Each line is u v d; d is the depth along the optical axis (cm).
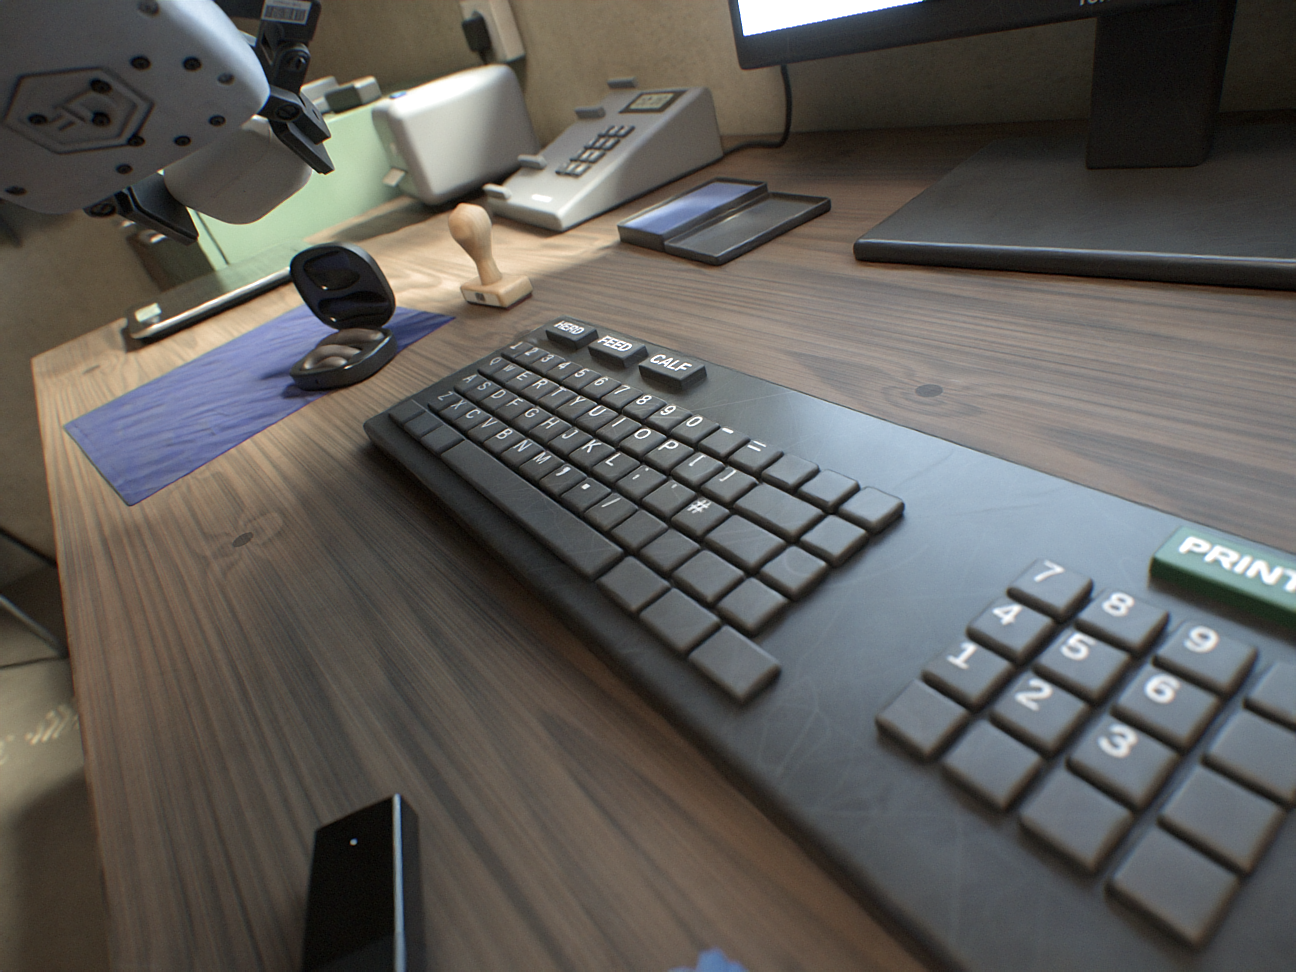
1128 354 31.4
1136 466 26.1
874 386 34.7
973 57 60.7
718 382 35.7
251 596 34.7
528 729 24.0
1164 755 16.0
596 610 25.3
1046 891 15.1
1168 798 15.4
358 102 107.0
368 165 108.7
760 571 23.9
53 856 124.6
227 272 89.7
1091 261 36.6
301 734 26.6
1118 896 14.4
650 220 60.8
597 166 71.3
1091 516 22.7
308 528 38.3
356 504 39.0
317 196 105.8
